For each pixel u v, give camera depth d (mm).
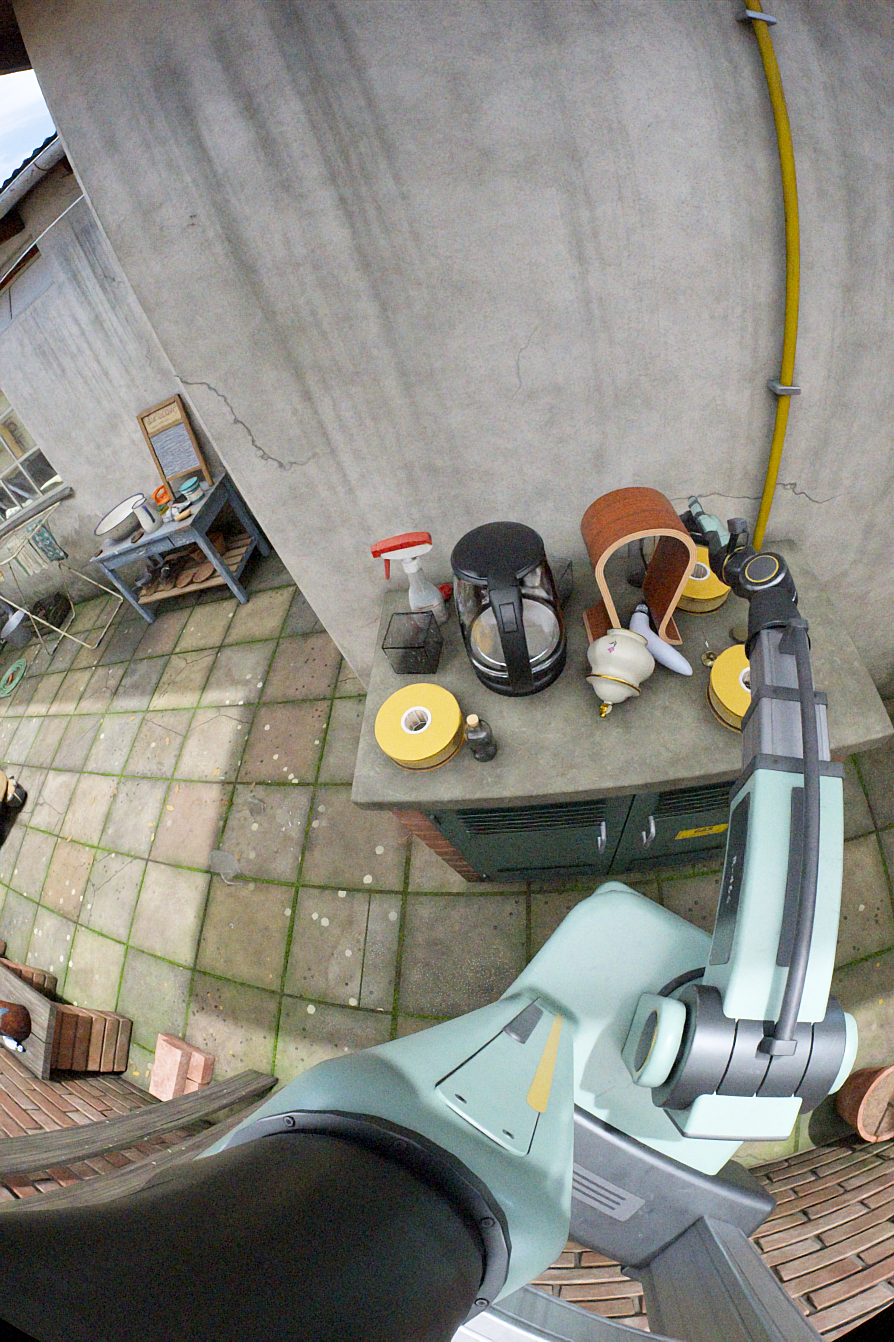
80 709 2453
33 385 1897
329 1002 1173
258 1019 1158
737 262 429
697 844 969
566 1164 69
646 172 362
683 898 1125
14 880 1705
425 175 402
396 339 590
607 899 456
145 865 1639
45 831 1882
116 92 230
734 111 251
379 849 1491
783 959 234
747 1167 504
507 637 554
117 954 1375
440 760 693
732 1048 203
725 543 584
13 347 1676
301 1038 1099
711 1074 195
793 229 345
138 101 255
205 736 2025
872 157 209
